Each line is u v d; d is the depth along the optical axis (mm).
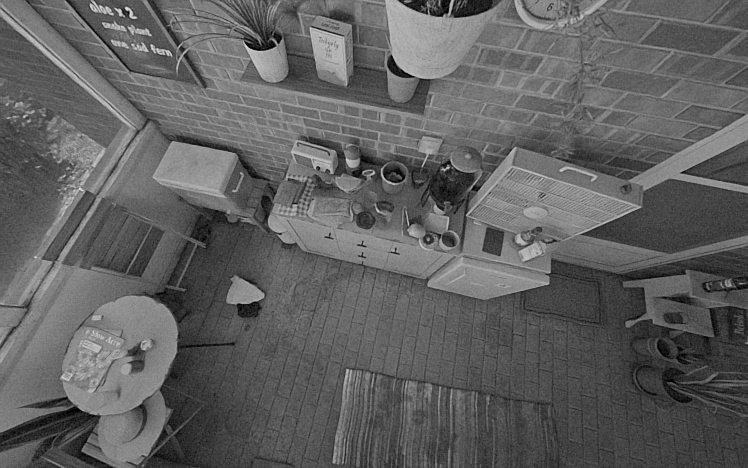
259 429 1898
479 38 851
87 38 1230
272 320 2140
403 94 940
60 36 1246
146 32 1102
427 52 488
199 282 2236
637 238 1711
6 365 1298
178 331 1443
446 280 1843
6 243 1252
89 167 1517
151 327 1444
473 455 1850
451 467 1825
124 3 1005
